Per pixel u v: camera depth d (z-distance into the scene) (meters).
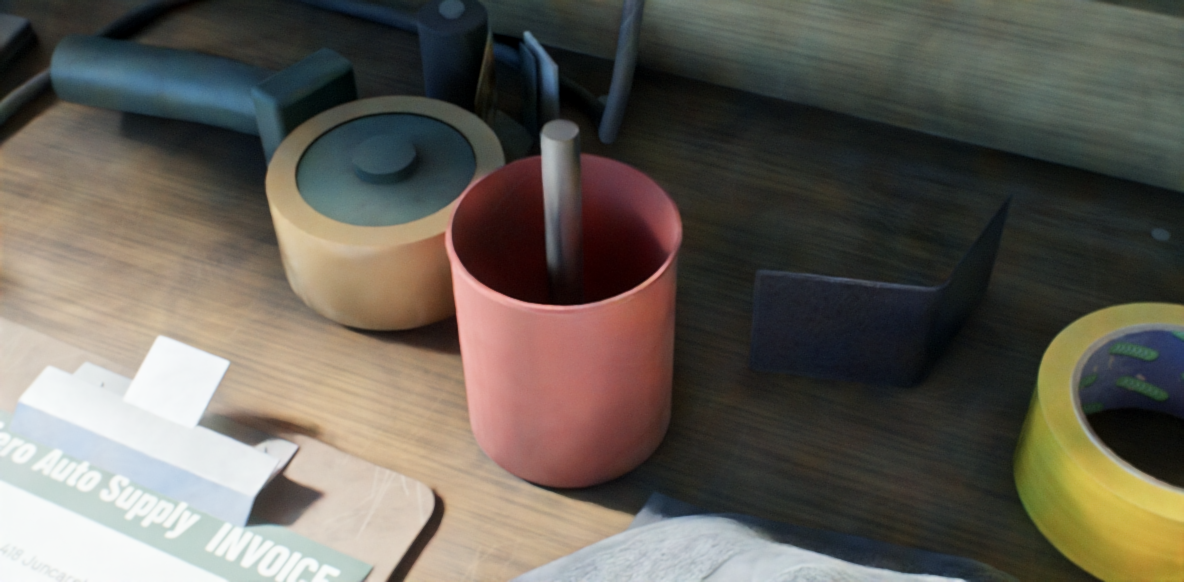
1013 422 0.545
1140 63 0.605
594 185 0.518
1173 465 0.529
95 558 0.501
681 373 0.566
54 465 0.531
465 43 0.652
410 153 0.576
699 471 0.530
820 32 0.659
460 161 0.584
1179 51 0.594
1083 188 0.645
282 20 0.752
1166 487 0.465
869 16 0.642
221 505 0.513
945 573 0.488
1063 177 0.651
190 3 0.765
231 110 0.644
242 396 0.560
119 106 0.665
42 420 0.540
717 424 0.547
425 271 0.561
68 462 0.532
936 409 0.551
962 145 0.668
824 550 0.498
